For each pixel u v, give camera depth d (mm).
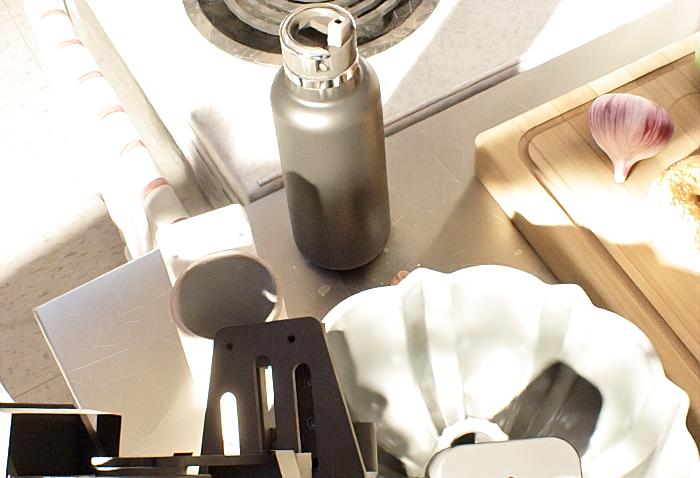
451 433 710
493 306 799
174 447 826
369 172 819
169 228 746
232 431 805
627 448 773
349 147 787
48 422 383
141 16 1079
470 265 897
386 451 805
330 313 767
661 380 719
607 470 781
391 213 930
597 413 798
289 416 438
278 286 733
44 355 1958
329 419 433
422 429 814
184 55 1046
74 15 1566
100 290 907
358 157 799
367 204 843
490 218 921
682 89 928
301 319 442
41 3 1259
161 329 883
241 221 746
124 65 1270
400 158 961
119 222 1439
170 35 1061
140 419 840
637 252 842
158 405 846
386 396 824
